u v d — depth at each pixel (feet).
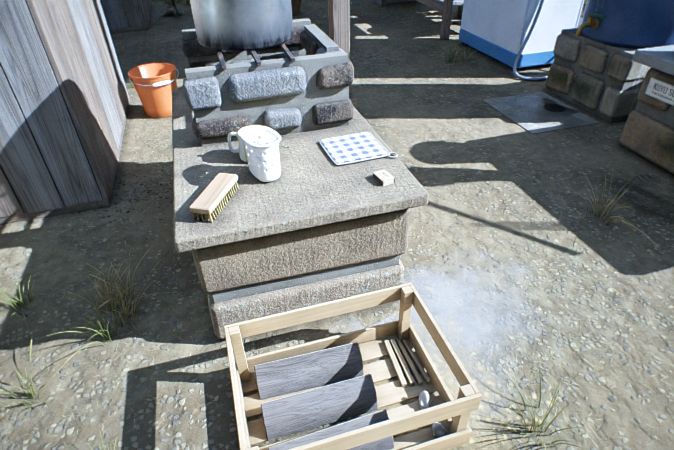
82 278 5.160
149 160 7.395
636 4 7.292
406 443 3.522
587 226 5.717
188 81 4.250
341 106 4.800
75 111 5.540
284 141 4.723
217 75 4.315
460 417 3.287
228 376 4.075
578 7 9.895
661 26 7.335
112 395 3.948
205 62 5.695
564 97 9.044
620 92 7.766
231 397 3.906
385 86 9.869
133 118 8.787
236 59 5.789
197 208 3.536
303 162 4.352
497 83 9.858
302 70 4.469
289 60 4.459
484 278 5.008
